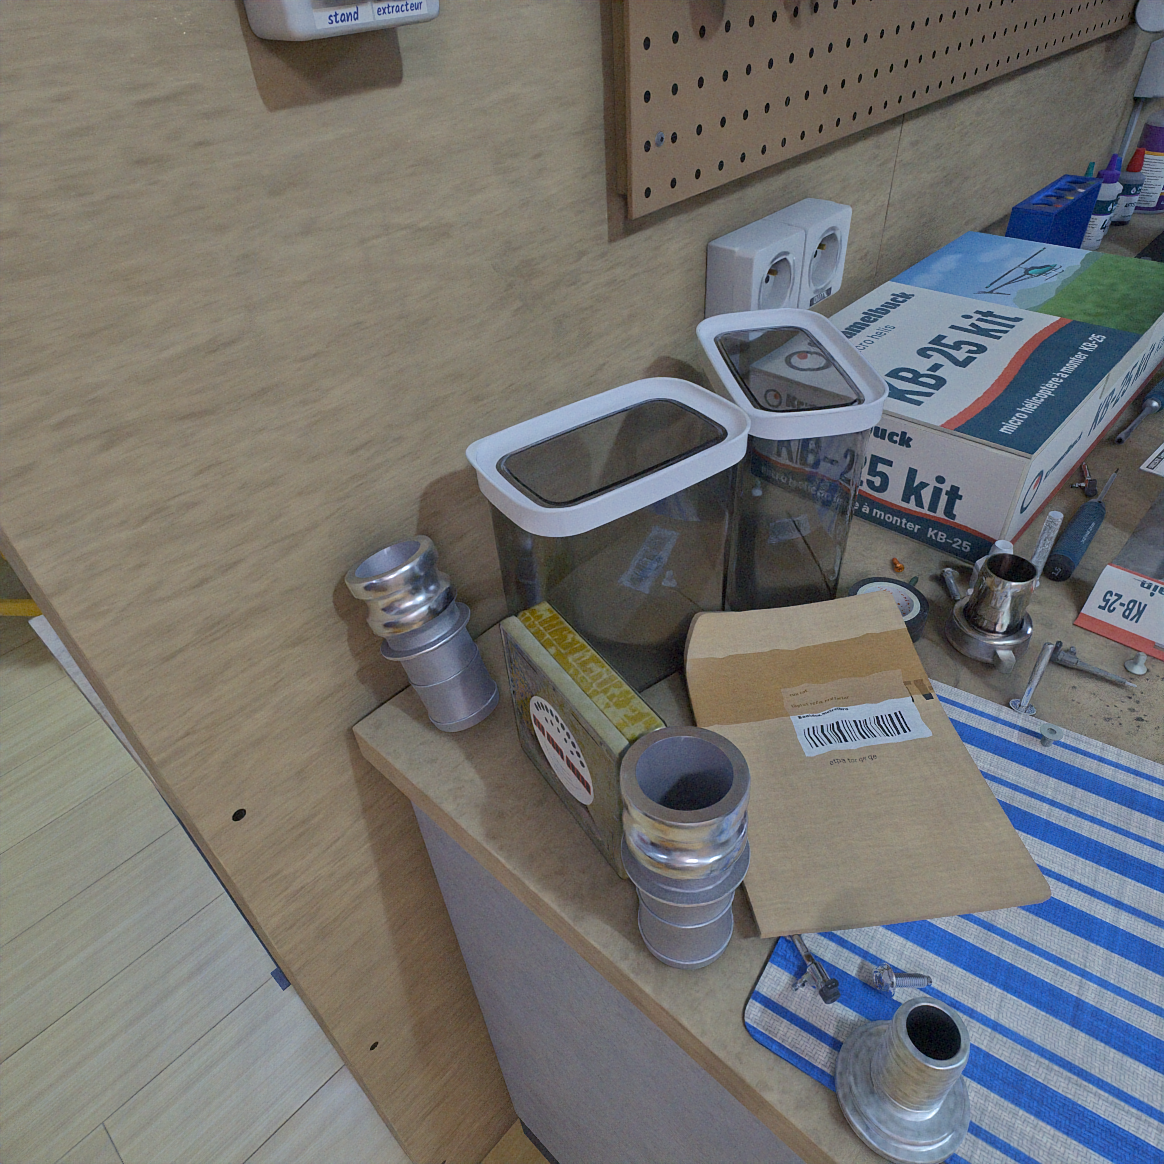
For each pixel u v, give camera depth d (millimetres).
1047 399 570
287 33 298
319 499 429
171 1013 1209
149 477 358
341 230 376
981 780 438
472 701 473
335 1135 1074
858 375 485
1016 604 481
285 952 566
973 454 544
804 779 447
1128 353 619
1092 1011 349
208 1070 1145
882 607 520
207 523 387
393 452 453
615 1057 541
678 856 320
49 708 1714
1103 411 652
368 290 400
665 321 590
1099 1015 348
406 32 360
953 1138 311
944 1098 307
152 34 292
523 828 439
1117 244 1086
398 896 642
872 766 449
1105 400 636
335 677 492
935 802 429
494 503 414
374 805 572
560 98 438
